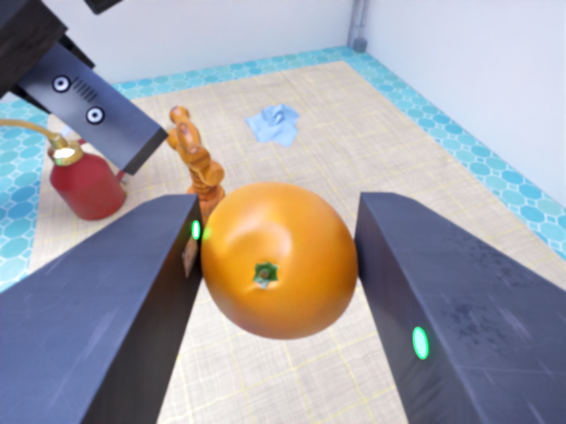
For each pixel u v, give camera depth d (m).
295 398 0.326
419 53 0.680
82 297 0.056
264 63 0.800
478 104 0.585
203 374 0.339
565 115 0.460
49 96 0.130
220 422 0.312
